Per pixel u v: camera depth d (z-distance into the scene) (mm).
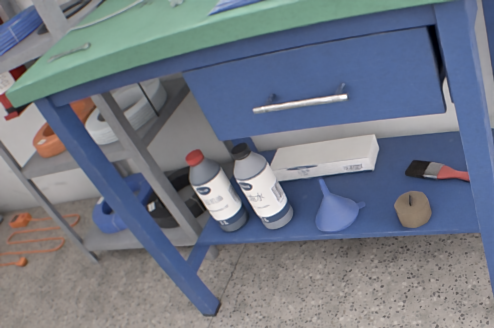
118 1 985
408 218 1190
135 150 1230
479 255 1358
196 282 1327
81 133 946
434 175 1295
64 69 760
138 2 892
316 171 1396
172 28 709
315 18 666
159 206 1585
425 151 1392
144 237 1158
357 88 799
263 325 1352
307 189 1392
